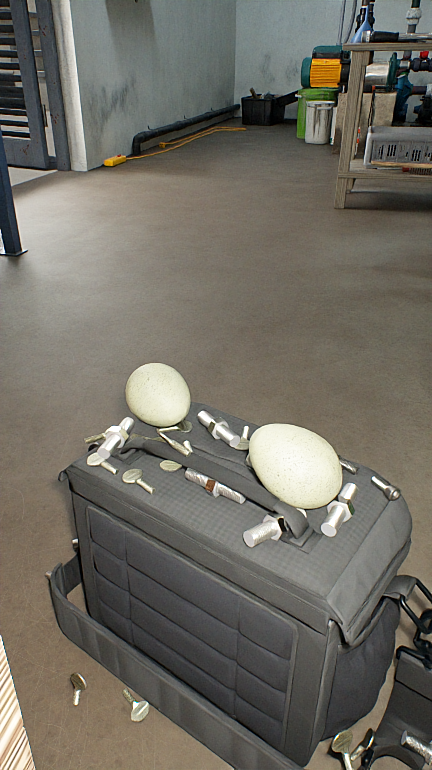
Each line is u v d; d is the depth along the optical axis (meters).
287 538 0.425
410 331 1.284
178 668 0.528
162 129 3.713
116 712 0.538
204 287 1.517
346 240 1.913
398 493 0.464
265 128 4.740
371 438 0.924
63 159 2.931
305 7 5.000
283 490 0.423
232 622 0.450
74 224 2.057
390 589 0.456
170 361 1.149
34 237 1.906
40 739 0.518
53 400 1.016
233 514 0.448
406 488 0.818
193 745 0.514
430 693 0.480
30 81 2.772
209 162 3.256
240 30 5.211
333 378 1.094
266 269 1.649
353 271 1.639
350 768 0.439
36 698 0.550
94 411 0.986
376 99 3.364
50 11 2.634
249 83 5.395
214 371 1.114
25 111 2.868
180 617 0.491
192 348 1.201
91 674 0.570
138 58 3.367
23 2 2.623
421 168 2.170
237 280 1.567
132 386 0.535
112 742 0.516
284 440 0.423
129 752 0.509
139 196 2.471
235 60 5.336
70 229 1.999
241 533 0.432
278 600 0.414
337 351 1.195
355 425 0.956
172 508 0.459
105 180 2.767
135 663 0.527
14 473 0.839
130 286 1.518
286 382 1.079
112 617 0.568
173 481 0.484
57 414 0.976
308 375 1.104
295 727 0.468
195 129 4.524
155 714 0.537
